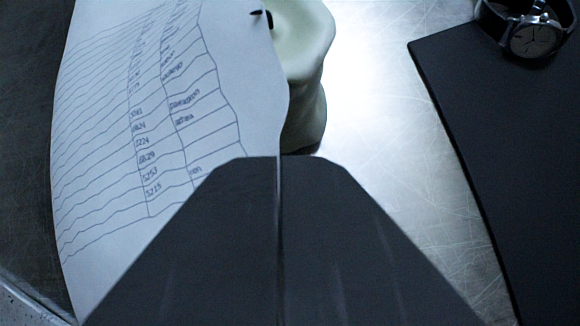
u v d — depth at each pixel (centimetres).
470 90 24.3
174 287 6.4
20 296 22.6
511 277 22.4
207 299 6.2
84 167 16.8
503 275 22.9
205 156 14.0
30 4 26.9
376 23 25.6
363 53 25.3
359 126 24.6
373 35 25.5
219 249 7.2
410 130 24.4
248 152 13.3
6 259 24.0
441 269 23.1
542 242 22.6
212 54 13.5
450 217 23.6
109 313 5.9
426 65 24.6
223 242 7.4
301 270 6.7
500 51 24.6
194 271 6.7
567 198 23.0
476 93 24.2
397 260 6.9
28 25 26.6
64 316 23.3
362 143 24.4
